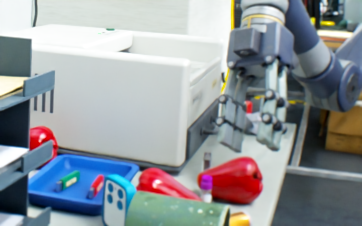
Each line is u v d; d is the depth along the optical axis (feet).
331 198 8.588
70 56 3.014
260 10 2.834
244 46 2.726
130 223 1.938
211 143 3.384
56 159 2.833
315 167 10.009
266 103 2.588
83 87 2.995
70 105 3.031
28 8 4.681
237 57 2.814
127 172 2.774
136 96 2.883
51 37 3.366
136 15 4.370
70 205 2.375
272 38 2.717
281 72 2.733
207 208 1.911
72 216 2.357
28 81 2.039
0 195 2.353
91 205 2.317
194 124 3.011
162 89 2.827
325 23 10.158
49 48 3.074
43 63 3.079
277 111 2.634
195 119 3.042
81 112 3.008
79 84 3.003
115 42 3.526
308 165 10.120
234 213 2.204
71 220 2.319
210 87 3.354
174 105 2.807
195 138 3.017
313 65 3.229
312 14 8.537
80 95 3.004
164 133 2.835
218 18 5.243
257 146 3.332
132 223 1.935
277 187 2.699
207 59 3.639
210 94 3.371
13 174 2.033
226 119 2.704
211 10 4.924
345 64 3.436
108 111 2.947
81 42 3.208
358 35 3.760
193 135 2.965
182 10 4.227
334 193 8.785
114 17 4.442
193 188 2.687
